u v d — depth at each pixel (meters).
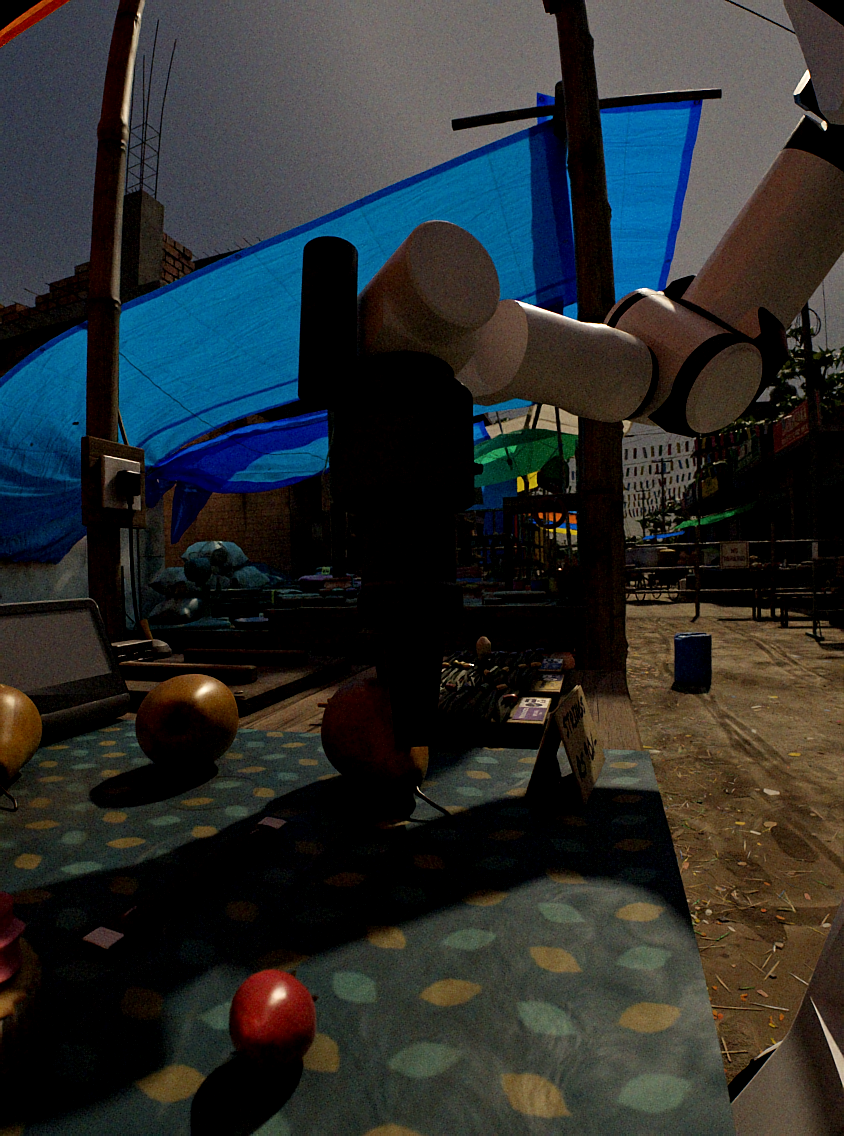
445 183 2.178
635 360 0.445
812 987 0.276
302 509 7.383
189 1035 0.150
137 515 1.005
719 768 2.649
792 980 1.210
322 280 0.338
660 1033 0.147
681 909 0.207
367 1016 0.160
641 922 0.201
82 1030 0.148
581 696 0.377
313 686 0.655
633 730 0.446
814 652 5.772
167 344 2.861
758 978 1.234
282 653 0.698
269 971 0.146
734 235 0.449
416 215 2.312
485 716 0.430
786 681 4.459
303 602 2.452
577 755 0.324
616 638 0.874
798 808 2.143
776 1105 0.254
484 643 0.575
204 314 2.678
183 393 3.429
